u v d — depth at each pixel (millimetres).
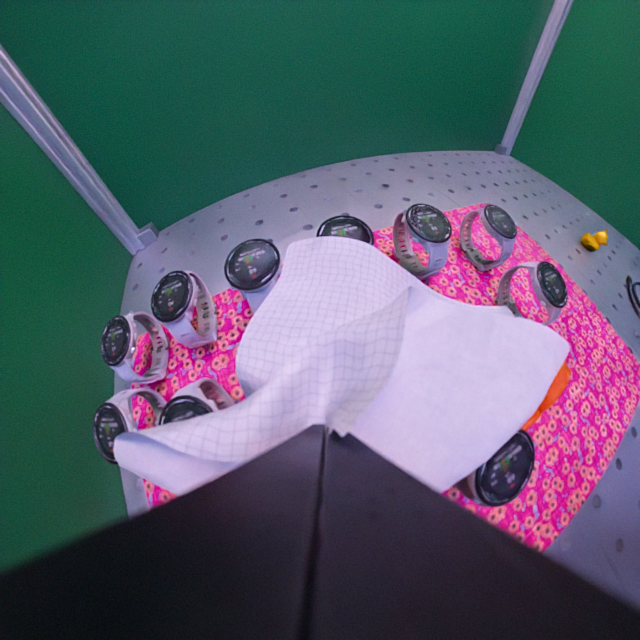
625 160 175
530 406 64
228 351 181
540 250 216
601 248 219
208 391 143
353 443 57
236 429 68
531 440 71
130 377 133
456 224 242
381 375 74
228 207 307
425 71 227
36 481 58
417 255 208
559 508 84
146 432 60
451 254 216
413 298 105
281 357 103
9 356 69
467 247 212
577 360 139
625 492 71
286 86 209
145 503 116
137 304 226
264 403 73
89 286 174
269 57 166
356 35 164
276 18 125
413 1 127
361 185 303
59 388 104
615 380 119
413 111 298
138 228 279
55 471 73
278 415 77
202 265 243
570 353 144
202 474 79
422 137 356
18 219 85
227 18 110
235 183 314
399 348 74
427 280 200
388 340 79
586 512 76
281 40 151
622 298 167
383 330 82
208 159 257
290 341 106
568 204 293
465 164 359
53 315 117
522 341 74
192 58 133
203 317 192
